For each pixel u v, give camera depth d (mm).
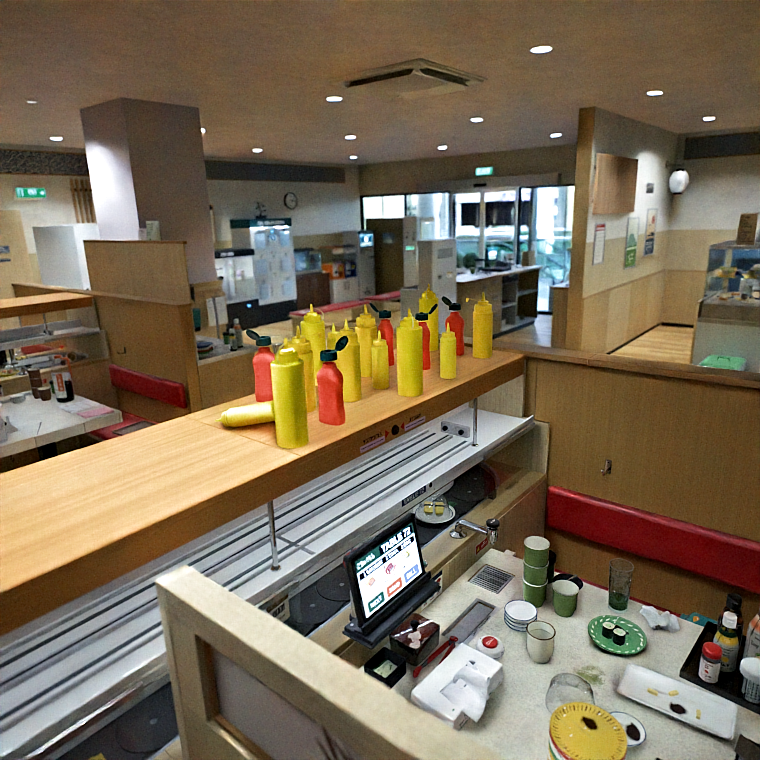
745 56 4039
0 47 3306
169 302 3894
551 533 2407
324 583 1701
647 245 8016
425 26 3166
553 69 4245
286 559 1425
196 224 5440
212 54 3581
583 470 2251
